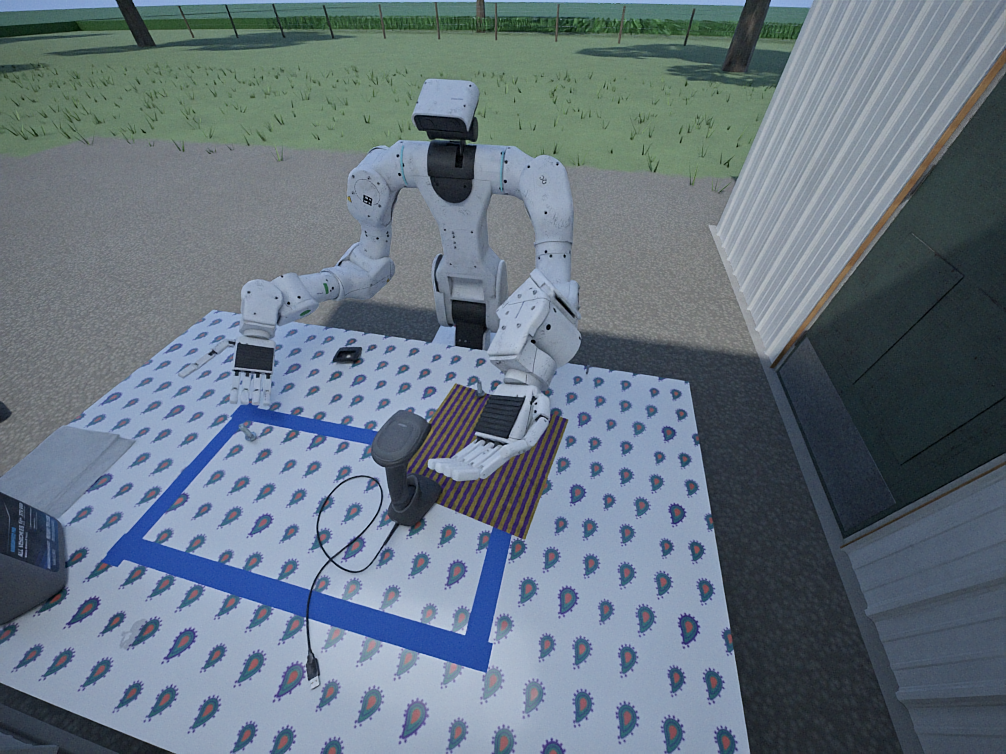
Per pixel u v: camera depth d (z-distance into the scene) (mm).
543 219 802
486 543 671
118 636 567
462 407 890
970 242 1095
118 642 562
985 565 929
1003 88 1058
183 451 802
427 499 697
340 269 1030
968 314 1068
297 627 579
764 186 2467
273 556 653
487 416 489
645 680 535
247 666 544
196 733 492
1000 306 989
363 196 909
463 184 847
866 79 1646
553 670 543
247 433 805
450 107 726
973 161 1119
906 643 1091
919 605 1066
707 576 633
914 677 1051
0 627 572
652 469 776
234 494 734
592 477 763
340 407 890
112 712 505
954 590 974
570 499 730
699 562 648
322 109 6672
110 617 585
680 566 644
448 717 507
